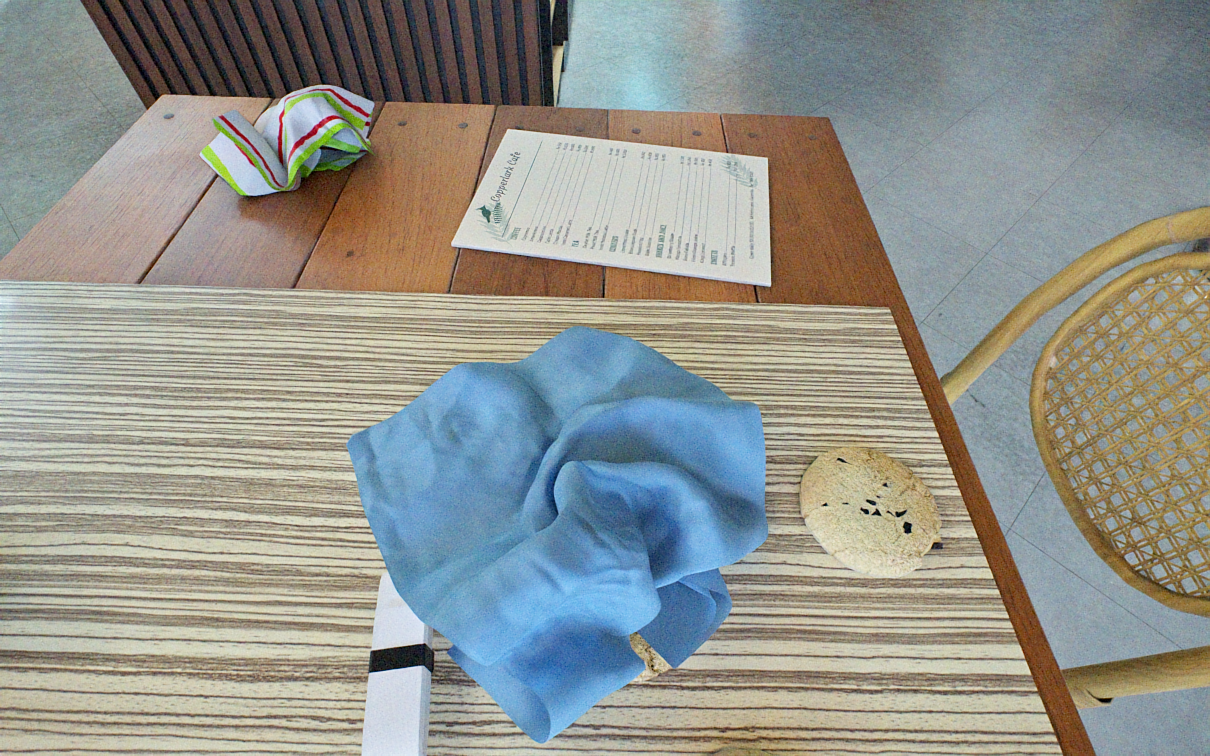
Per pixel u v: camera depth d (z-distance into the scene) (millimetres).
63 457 393
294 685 314
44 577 344
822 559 366
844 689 320
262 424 414
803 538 374
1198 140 2141
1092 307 594
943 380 749
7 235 1638
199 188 584
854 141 2070
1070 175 1977
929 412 437
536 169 613
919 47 2560
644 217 568
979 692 321
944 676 326
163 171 600
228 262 519
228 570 350
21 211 1704
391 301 491
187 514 371
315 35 1308
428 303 491
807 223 577
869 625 342
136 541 359
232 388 432
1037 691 323
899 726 310
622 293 509
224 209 565
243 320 474
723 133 682
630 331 478
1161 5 2937
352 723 304
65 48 2330
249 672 317
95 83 2168
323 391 433
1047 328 1533
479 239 541
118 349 451
